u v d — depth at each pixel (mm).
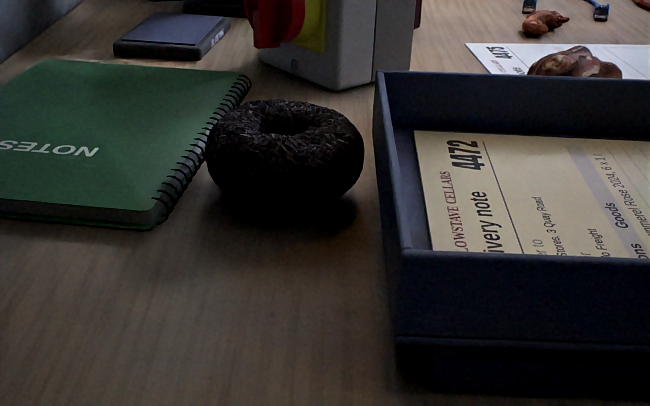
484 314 240
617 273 232
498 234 300
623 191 338
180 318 298
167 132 434
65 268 327
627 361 257
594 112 397
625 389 263
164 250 343
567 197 331
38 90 489
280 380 268
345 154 358
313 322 299
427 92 394
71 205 354
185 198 388
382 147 325
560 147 380
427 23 722
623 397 265
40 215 363
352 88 548
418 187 342
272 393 262
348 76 536
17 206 363
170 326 293
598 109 397
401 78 390
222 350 282
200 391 262
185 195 391
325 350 284
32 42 623
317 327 296
